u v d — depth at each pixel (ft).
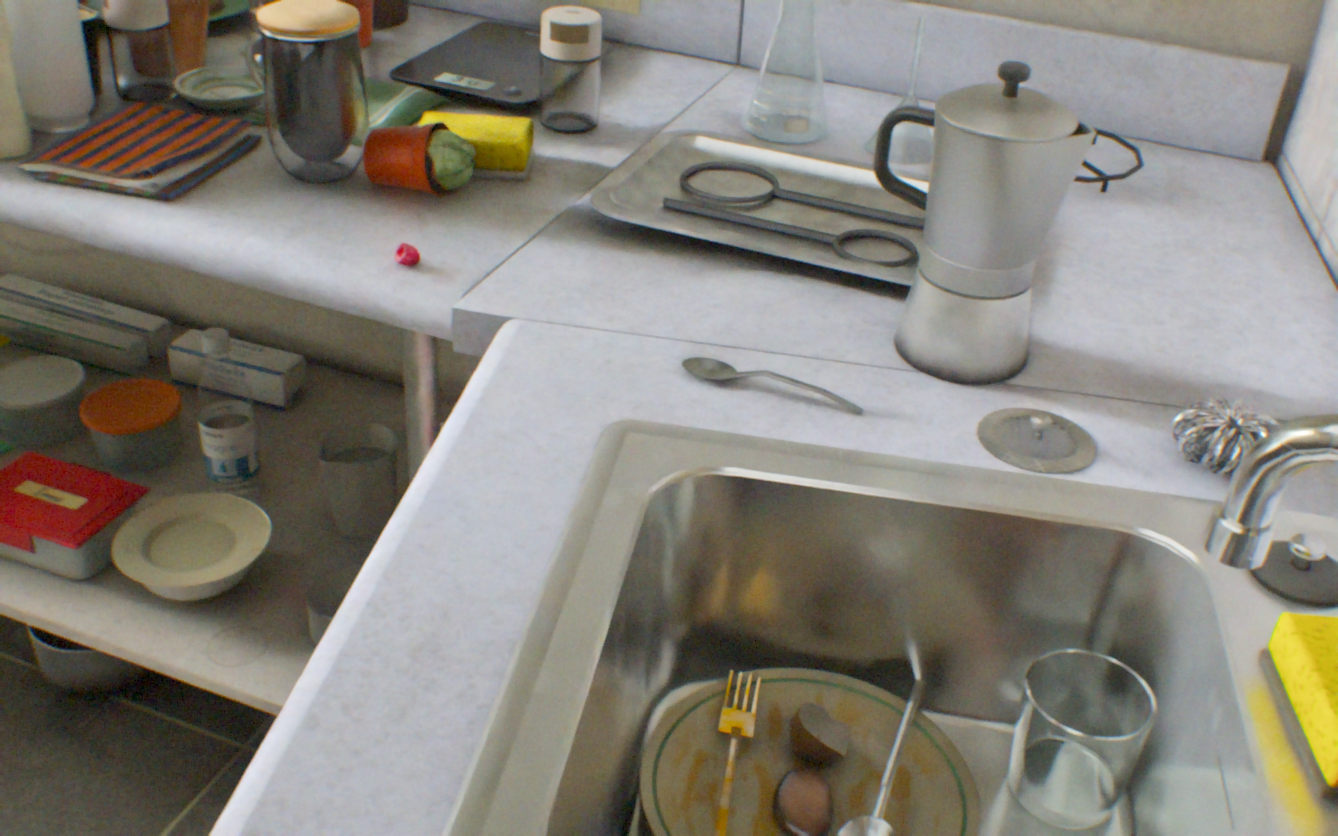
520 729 2.290
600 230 3.931
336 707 2.326
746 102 4.866
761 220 3.961
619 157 4.386
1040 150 3.021
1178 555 2.809
